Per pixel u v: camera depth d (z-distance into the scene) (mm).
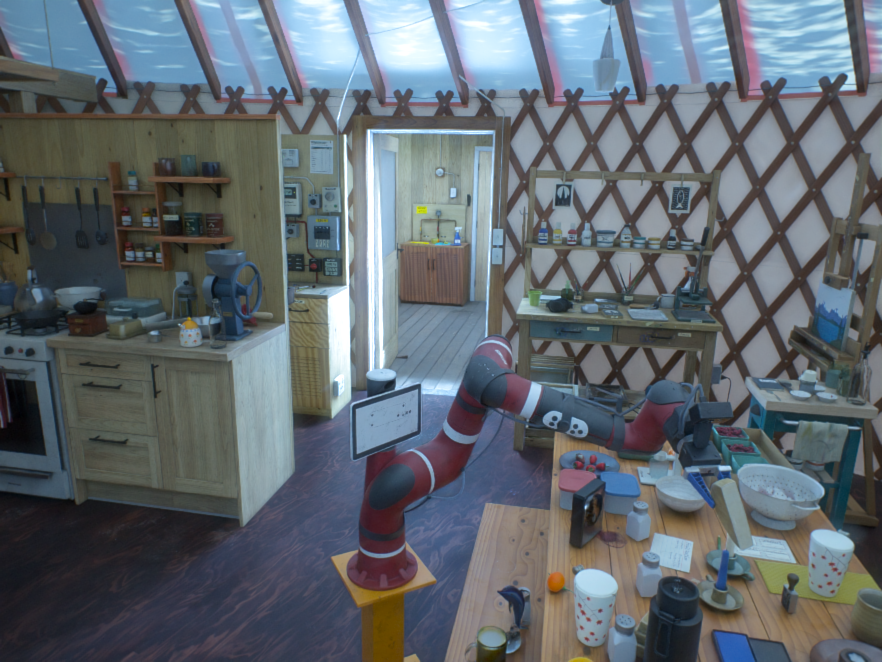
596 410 1472
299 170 4402
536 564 2063
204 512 3149
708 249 3905
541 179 4422
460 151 8144
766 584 1507
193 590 2581
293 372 4356
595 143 4202
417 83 4382
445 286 8157
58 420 3099
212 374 2884
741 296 3991
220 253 3054
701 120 3883
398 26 3700
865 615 1313
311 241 4431
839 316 3108
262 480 3216
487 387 1457
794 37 3222
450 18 3643
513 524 2297
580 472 1911
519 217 4533
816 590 1475
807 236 3709
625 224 3924
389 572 1766
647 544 1666
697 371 4210
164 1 3515
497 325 4682
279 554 2836
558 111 4280
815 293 3732
